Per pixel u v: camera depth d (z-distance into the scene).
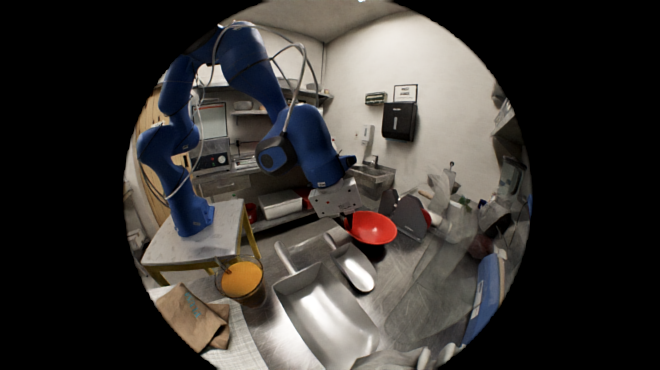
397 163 1.222
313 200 0.332
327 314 0.193
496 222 0.312
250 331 0.143
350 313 0.182
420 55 0.659
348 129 1.610
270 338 0.141
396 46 0.768
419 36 0.544
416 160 1.061
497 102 0.343
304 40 1.200
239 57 0.146
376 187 1.116
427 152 0.962
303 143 0.237
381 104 1.120
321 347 0.135
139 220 0.663
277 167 0.261
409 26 0.532
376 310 0.199
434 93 0.742
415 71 0.775
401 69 0.861
